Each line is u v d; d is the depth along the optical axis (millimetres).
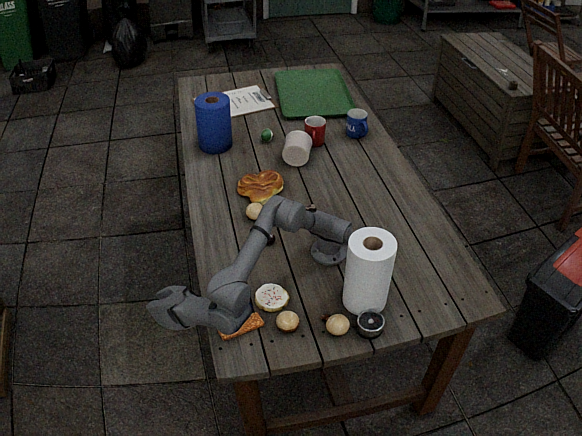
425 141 3391
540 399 1736
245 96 2233
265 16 5153
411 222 1606
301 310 1288
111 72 4044
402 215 1646
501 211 2805
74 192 2721
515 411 1699
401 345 1216
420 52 4638
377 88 3991
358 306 1261
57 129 3268
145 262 2335
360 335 1219
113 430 1512
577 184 2496
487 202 2872
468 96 3336
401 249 1501
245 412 1319
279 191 1692
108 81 3905
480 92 3184
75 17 4010
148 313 2069
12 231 2367
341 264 1441
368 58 4456
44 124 3312
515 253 2514
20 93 3674
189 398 1719
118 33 3948
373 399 1583
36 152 3016
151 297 2152
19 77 3593
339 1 5317
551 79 2593
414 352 1993
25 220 2460
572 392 1742
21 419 1415
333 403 1596
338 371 1697
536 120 2909
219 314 950
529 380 1829
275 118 2097
